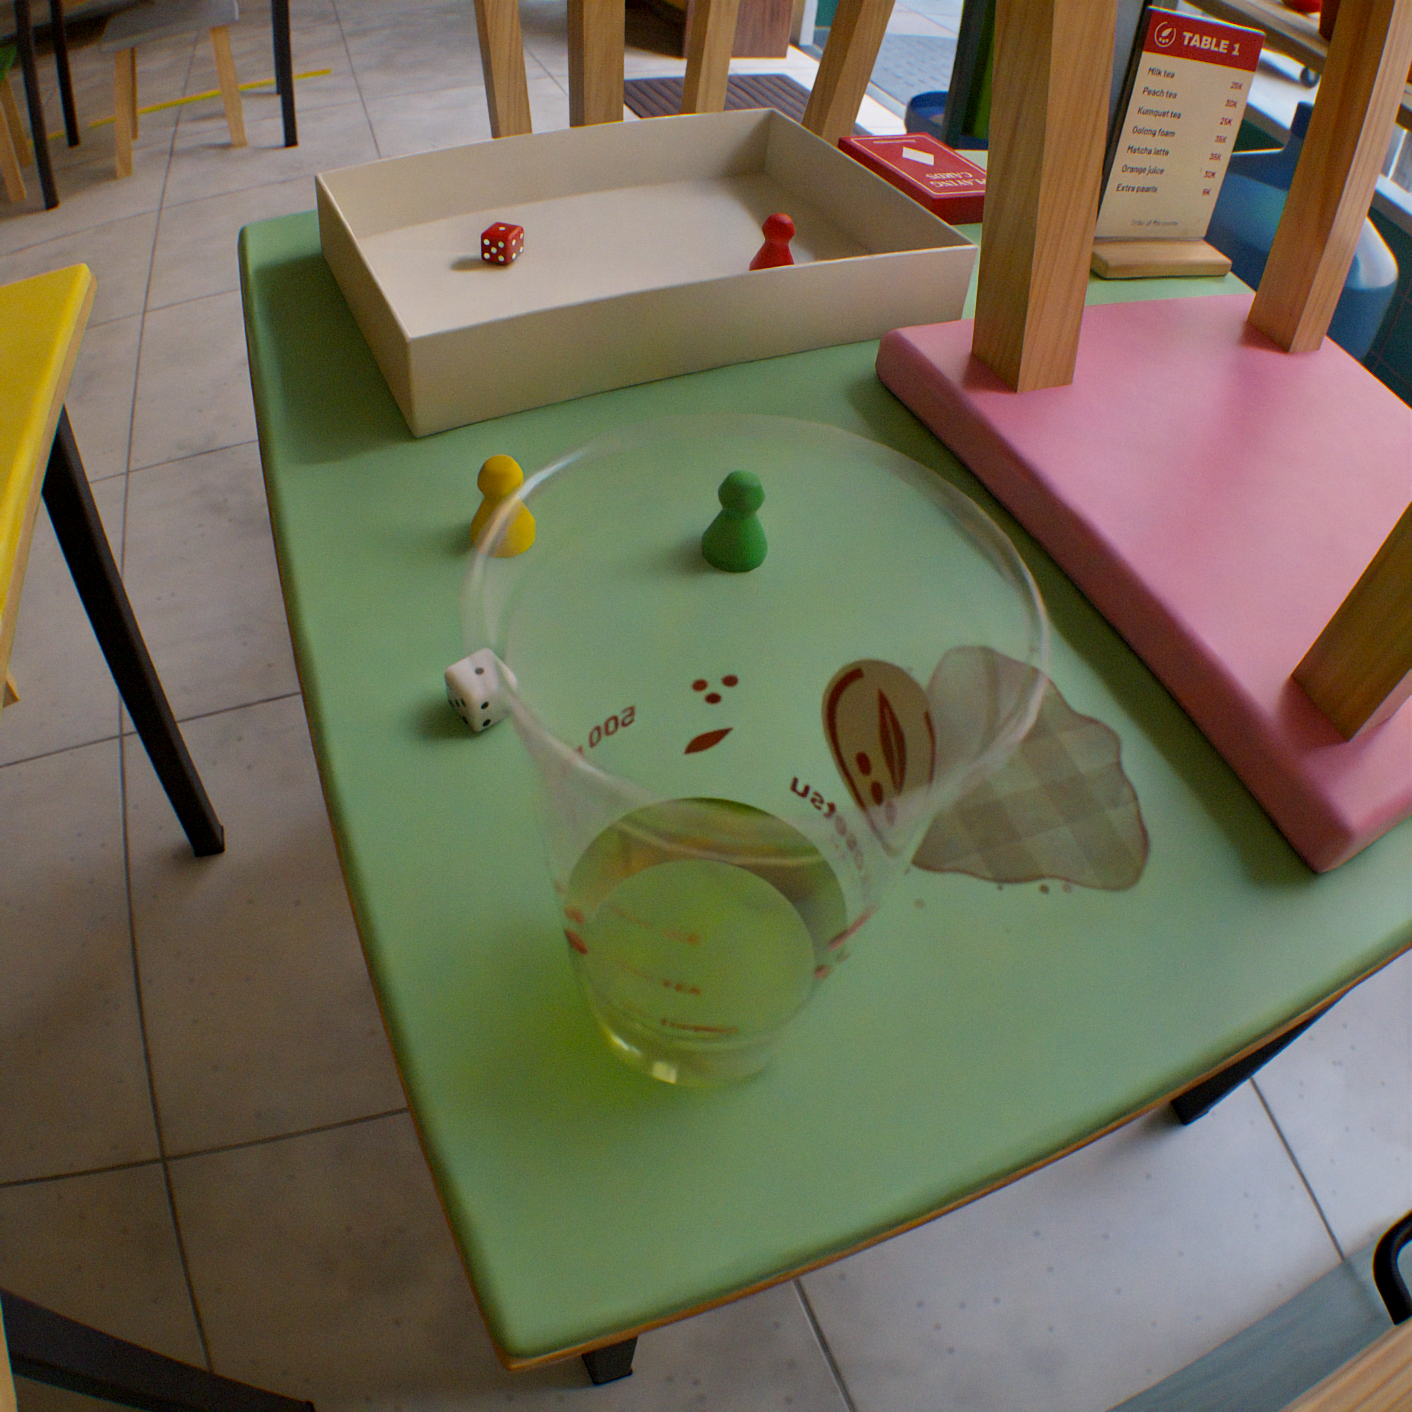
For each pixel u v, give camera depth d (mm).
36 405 407
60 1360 273
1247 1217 710
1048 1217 712
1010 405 400
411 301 457
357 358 431
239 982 774
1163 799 320
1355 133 385
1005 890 296
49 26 2648
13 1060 700
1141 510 368
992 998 275
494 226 473
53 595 1004
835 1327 655
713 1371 631
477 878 285
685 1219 233
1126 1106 260
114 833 841
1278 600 346
